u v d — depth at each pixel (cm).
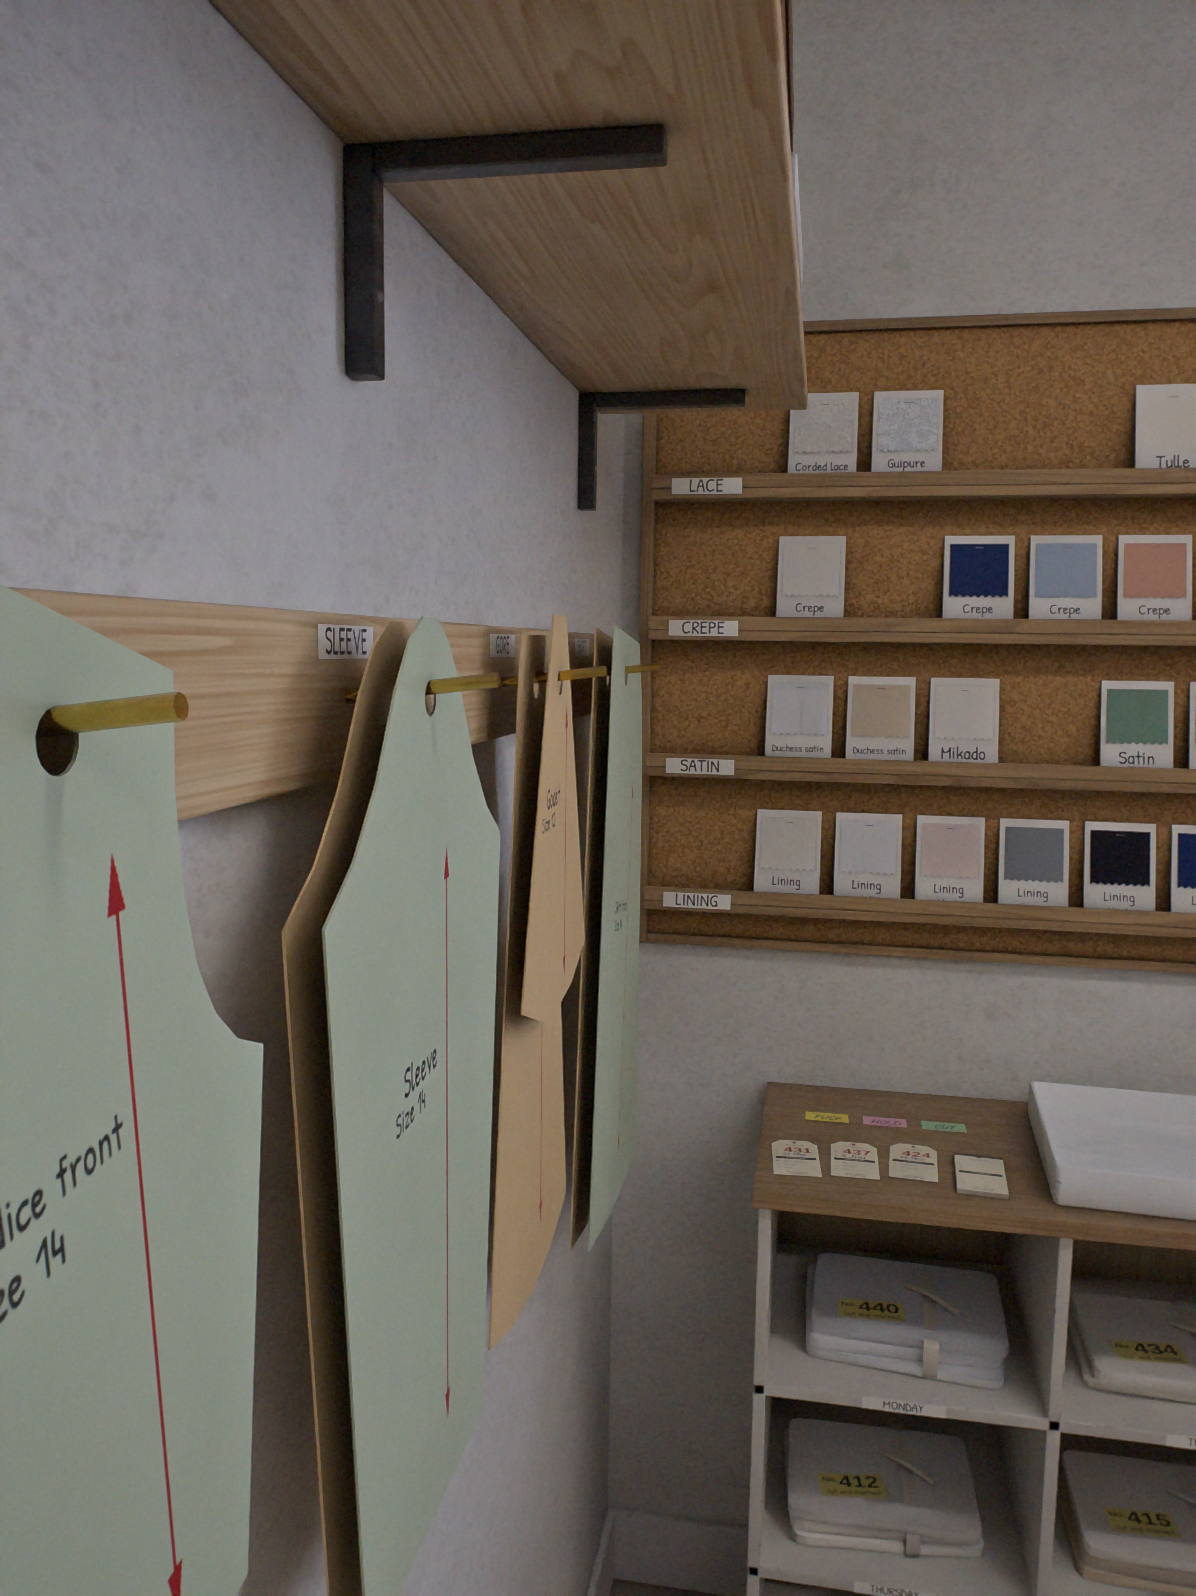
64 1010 38.0
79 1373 39.4
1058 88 162.4
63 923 37.8
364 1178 64.3
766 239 90.6
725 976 185.6
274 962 69.2
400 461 86.5
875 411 169.7
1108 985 175.2
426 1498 77.2
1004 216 165.5
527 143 72.2
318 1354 64.4
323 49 62.6
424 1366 75.8
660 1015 188.2
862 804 177.4
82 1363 39.6
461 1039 81.2
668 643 179.9
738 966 185.0
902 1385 151.1
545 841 104.0
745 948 184.5
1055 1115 171.3
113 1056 40.7
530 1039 110.3
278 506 67.7
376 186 74.8
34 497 46.9
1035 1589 148.3
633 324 114.7
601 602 165.3
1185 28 158.8
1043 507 168.0
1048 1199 146.1
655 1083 189.7
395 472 85.6
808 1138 163.5
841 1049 183.6
